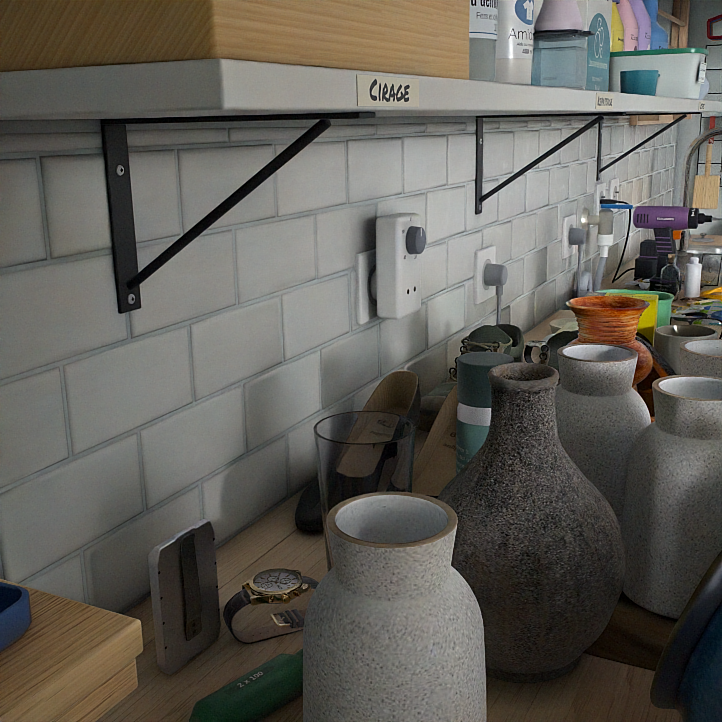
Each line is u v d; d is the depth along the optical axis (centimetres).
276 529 89.9
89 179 66.5
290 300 93.5
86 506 69.7
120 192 69.1
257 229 86.8
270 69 42.7
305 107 45.9
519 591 59.5
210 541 68.1
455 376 119.3
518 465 61.7
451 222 131.0
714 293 203.9
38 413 64.4
